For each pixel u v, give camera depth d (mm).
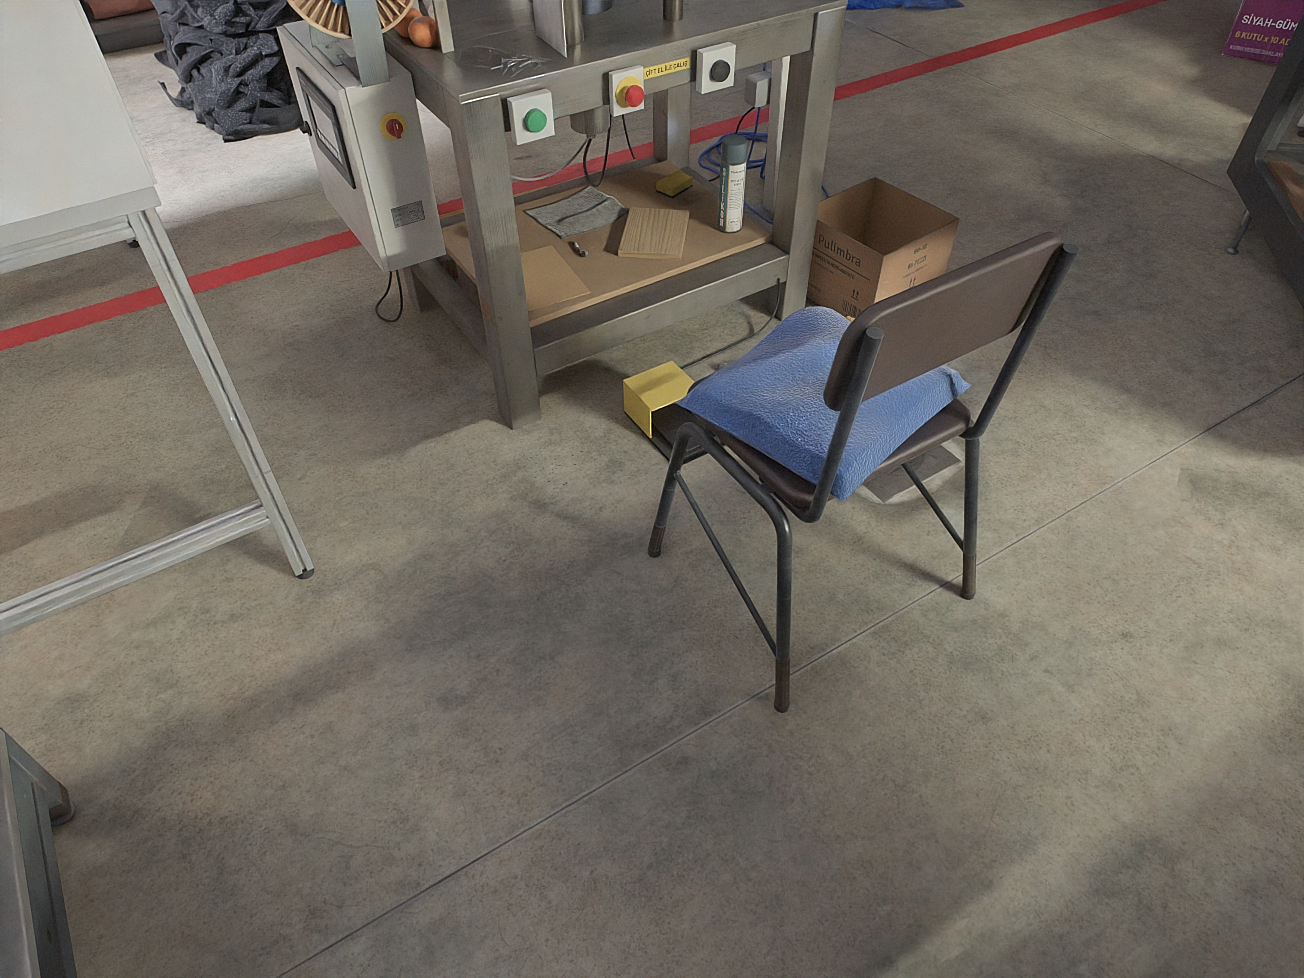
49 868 1318
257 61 3164
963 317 1236
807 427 1393
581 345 2121
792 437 1392
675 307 2213
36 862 1285
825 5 1901
